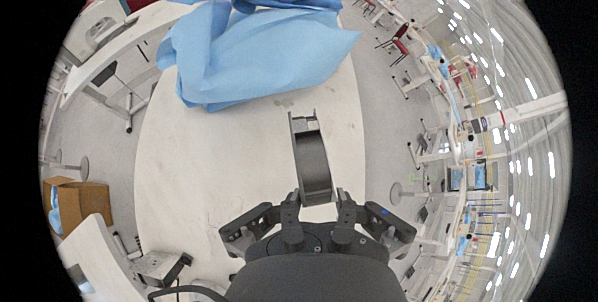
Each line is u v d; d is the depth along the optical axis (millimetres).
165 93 263
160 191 233
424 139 2000
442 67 1850
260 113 367
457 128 1254
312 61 290
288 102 401
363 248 63
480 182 1767
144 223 186
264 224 118
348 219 86
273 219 118
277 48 280
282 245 69
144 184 211
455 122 1448
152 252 166
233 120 339
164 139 256
